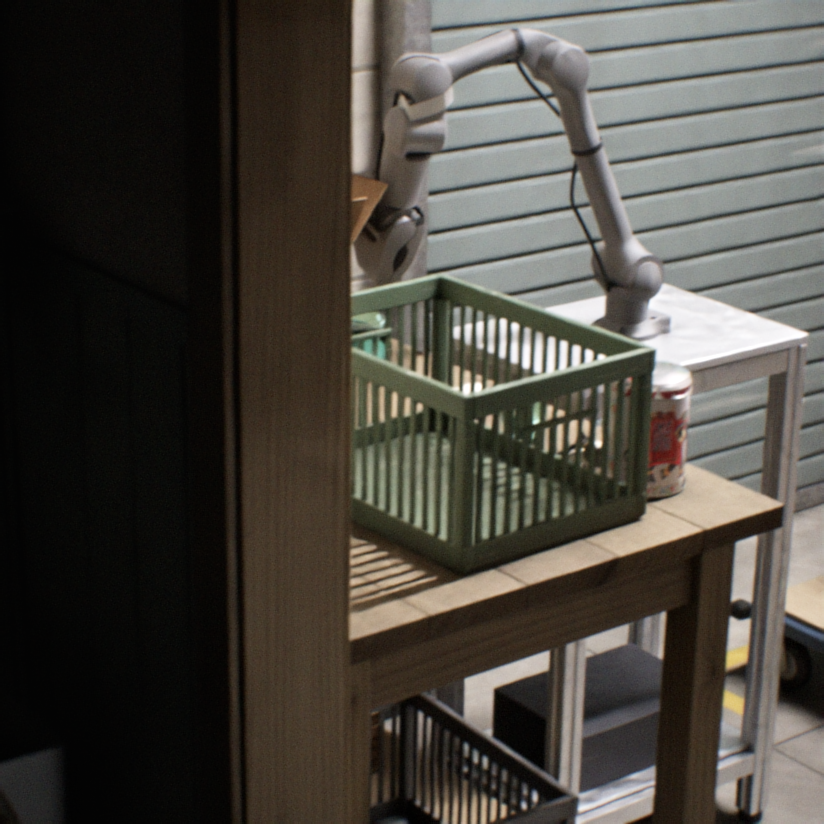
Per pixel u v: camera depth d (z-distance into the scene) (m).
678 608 2.717
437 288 2.823
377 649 2.317
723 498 2.684
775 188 4.545
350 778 2.402
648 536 2.566
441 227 4.017
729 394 4.638
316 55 1.990
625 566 2.520
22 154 2.331
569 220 4.208
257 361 2.049
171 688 2.286
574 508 2.537
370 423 2.821
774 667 3.481
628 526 2.595
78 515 2.386
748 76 4.402
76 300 2.292
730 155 4.433
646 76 4.226
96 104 2.174
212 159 1.982
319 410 2.111
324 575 2.175
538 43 3.063
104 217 2.206
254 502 2.094
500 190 4.079
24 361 2.423
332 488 2.149
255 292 2.024
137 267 2.170
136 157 2.128
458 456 2.401
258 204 1.998
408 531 2.506
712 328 3.316
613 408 2.672
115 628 2.368
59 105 2.240
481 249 4.091
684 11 4.240
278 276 2.036
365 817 2.434
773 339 3.267
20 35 2.282
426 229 3.973
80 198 2.241
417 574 2.453
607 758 3.384
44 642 2.528
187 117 2.004
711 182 4.432
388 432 2.501
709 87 4.341
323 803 2.263
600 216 3.193
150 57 2.069
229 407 2.054
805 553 4.662
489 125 4.017
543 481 2.710
